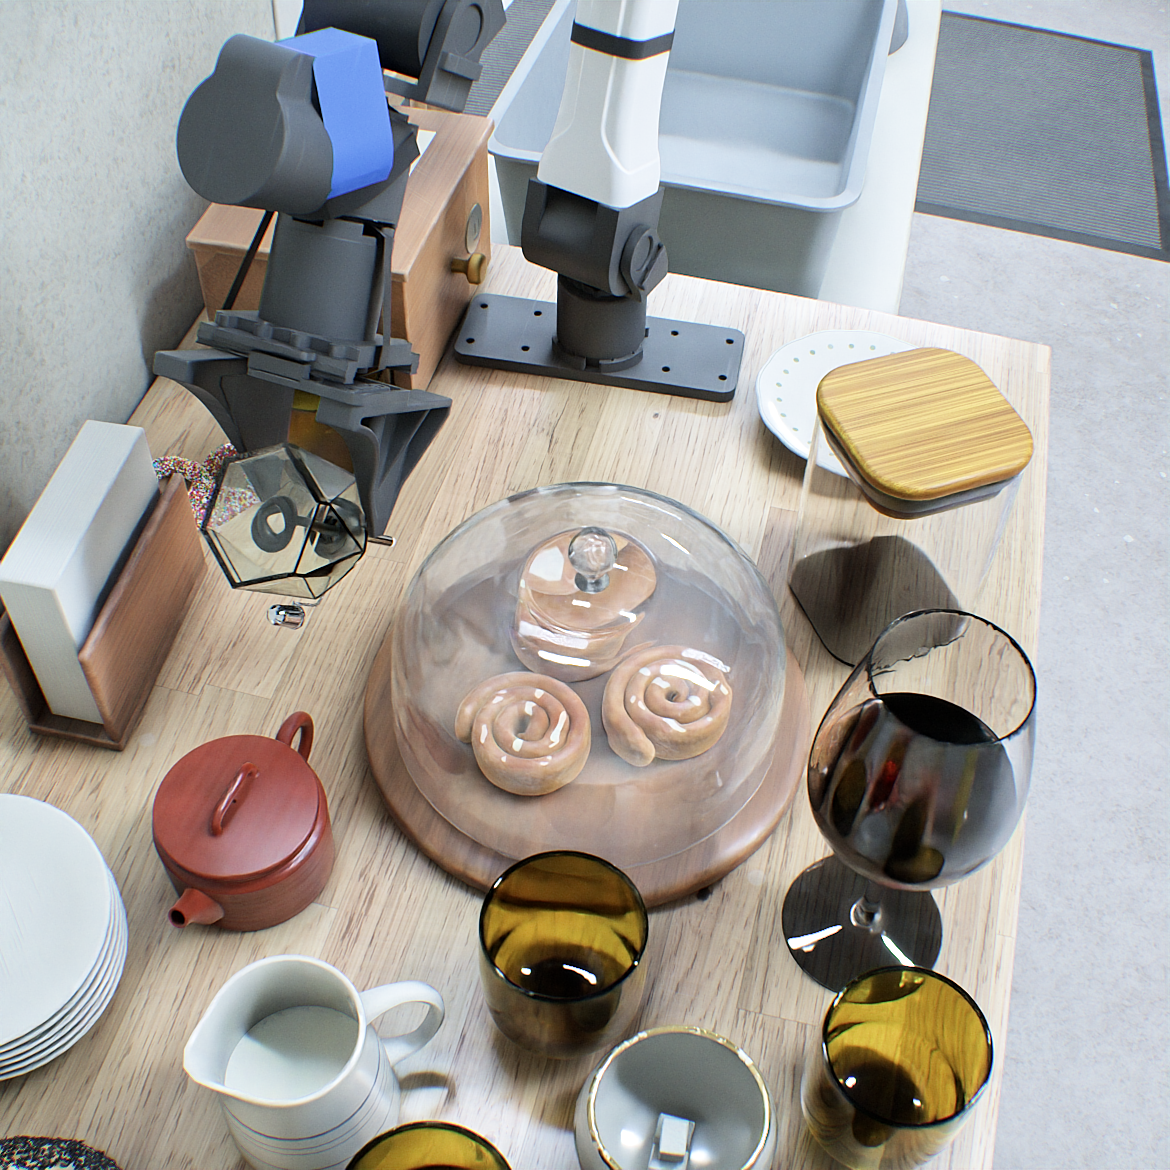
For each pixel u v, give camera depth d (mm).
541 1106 671
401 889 745
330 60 580
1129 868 1792
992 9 3294
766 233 1160
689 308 1058
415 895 743
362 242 648
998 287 2564
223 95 575
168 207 965
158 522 795
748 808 763
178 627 848
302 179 590
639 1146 653
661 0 818
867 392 768
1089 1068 1616
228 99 574
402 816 757
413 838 754
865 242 1302
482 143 979
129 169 900
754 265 1191
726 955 725
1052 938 1727
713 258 1197
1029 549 910
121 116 873
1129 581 2110
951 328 1052
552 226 901
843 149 1397
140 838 760
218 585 876
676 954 725
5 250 782
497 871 736
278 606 692
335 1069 646
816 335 1005
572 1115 669
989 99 2996
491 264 1087
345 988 613
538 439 964
